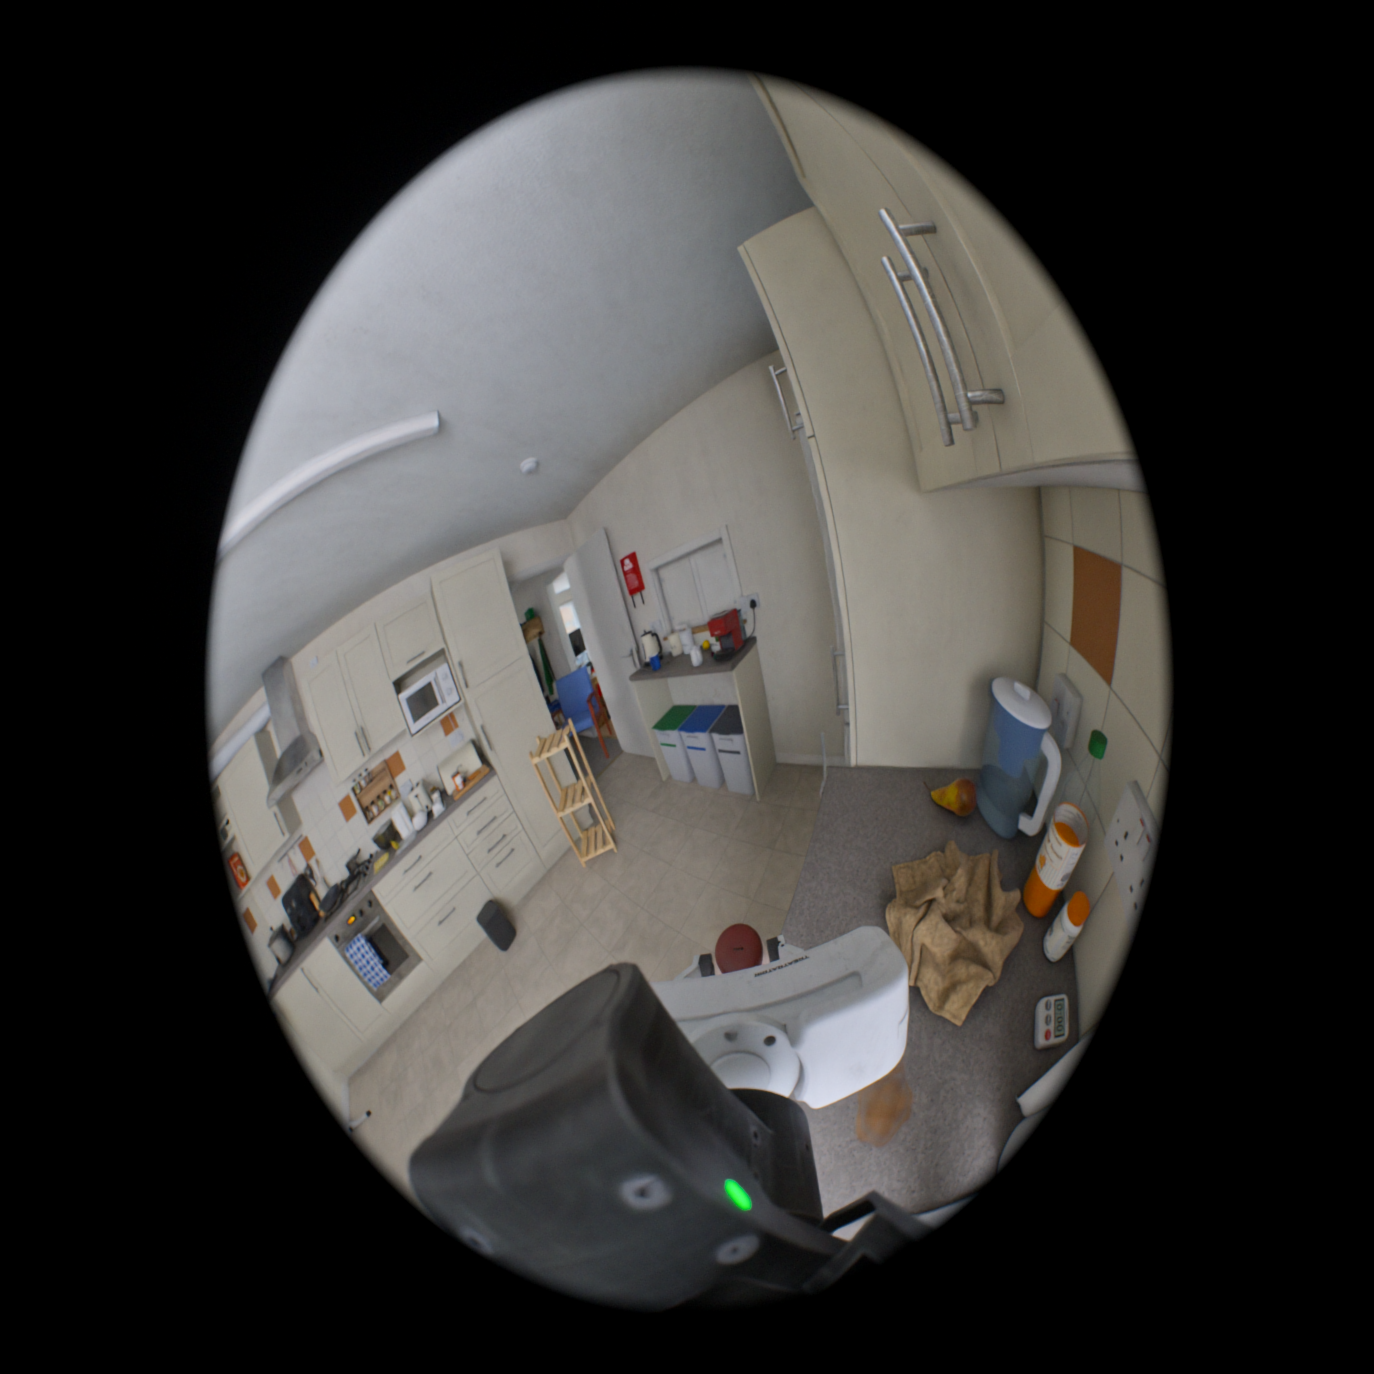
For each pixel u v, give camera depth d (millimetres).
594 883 1870
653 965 1255
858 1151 104
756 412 1413
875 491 456
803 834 1641
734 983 135
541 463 1528
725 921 1364
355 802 1087
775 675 2066
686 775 2515
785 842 1651
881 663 581
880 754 654
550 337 660
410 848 1147
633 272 528
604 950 1389
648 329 840
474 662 1667
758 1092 56
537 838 1994
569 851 2244
